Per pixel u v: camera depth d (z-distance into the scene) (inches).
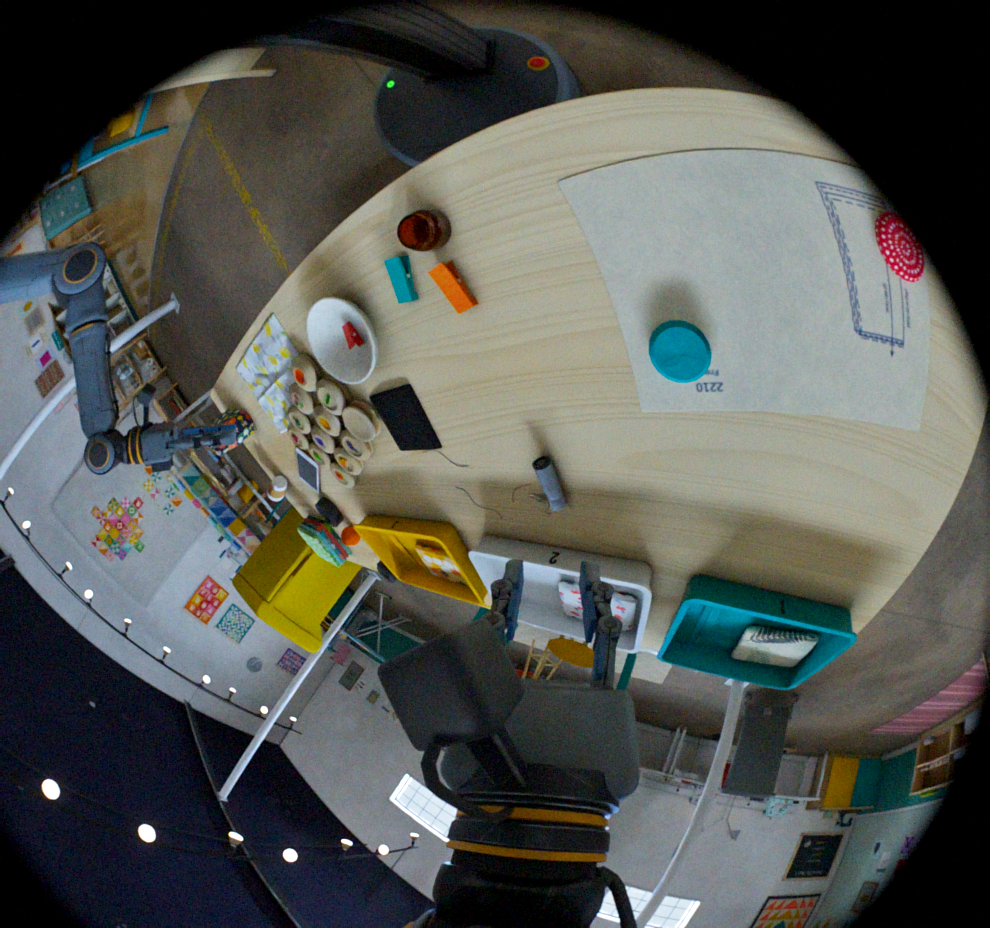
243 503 188.20
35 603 57.52
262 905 45.55
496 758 2.93
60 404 62.99
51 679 45.40
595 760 3.50
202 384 103.26
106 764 47.54
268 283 45.16
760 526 9.07
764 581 10.52
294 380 17.88
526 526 17.95
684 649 17.42
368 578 168.55
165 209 24.93
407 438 16.80
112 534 111.29
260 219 30.78
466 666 2.29
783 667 12.73
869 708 29.85
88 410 7.93
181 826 56.87
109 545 109.96
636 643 17.88
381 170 21.05
